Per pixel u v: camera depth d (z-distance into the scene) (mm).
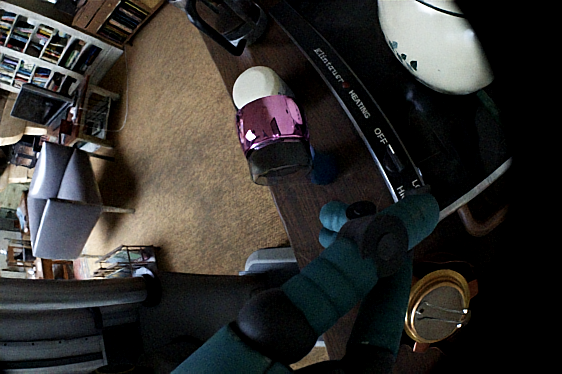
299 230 288
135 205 1987
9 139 2412
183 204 1657
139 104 2220
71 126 2084
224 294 386
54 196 2009
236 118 180
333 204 94
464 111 150
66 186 1816
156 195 1840
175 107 1880
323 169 249
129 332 480
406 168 183
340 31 240
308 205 286
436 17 95
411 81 188
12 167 3467
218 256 1424
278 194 312
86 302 364
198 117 1708
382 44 208
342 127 274
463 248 165
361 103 222
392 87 200
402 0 111
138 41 2564
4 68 2164
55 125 2487
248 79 290
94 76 2904
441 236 185
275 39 351
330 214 92
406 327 161
